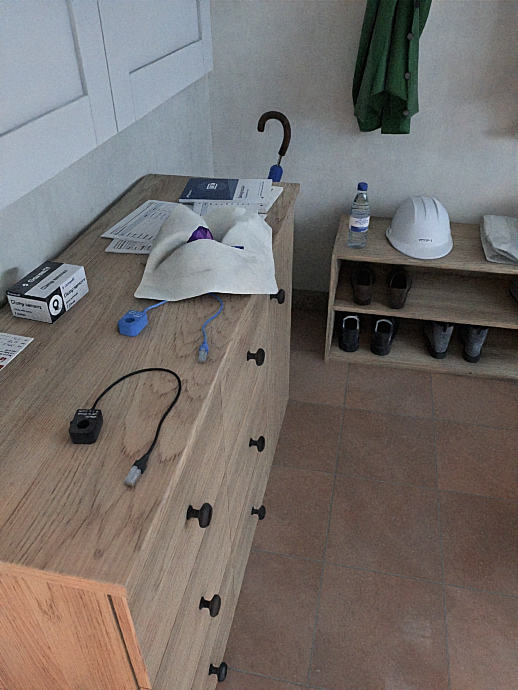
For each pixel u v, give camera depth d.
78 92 0.744
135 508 0.604
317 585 1.378
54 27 0.675
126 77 0.859
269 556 1.444
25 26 0.622
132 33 0.879
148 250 1.104
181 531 0.742
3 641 0.695
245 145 2.054
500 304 1.961
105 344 0.851
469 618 1.309
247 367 1.068
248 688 1.189
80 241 1.147
